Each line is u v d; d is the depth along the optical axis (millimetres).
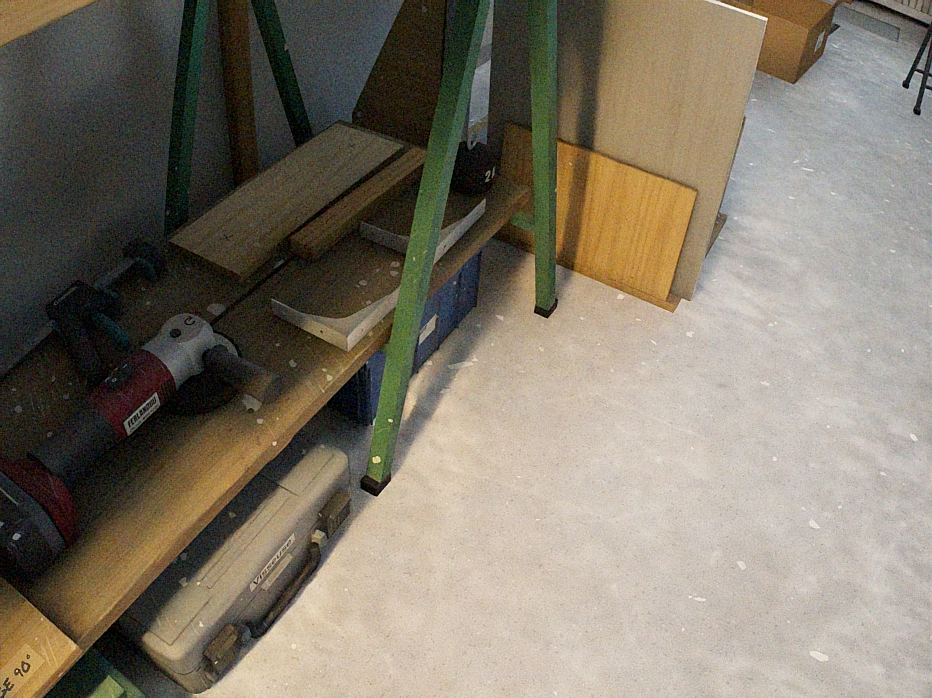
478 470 1169
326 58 1551
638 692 922
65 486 729
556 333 1393
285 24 1395
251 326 995
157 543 756
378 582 1022
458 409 1253
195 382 892
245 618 901
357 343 986
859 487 1175
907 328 1474
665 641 977
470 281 1350
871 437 1255
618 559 1069
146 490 802
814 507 1145
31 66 949
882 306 1519
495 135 1445
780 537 1103
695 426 1256
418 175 1251
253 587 891
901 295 1552
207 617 831
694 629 991
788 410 1292
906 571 1057
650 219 1361
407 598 1007
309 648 942
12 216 1029
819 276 1573
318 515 989
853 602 1019
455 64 840
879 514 1136
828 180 1872
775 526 1118
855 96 2299
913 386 1352
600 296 1473
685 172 1280
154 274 1030
